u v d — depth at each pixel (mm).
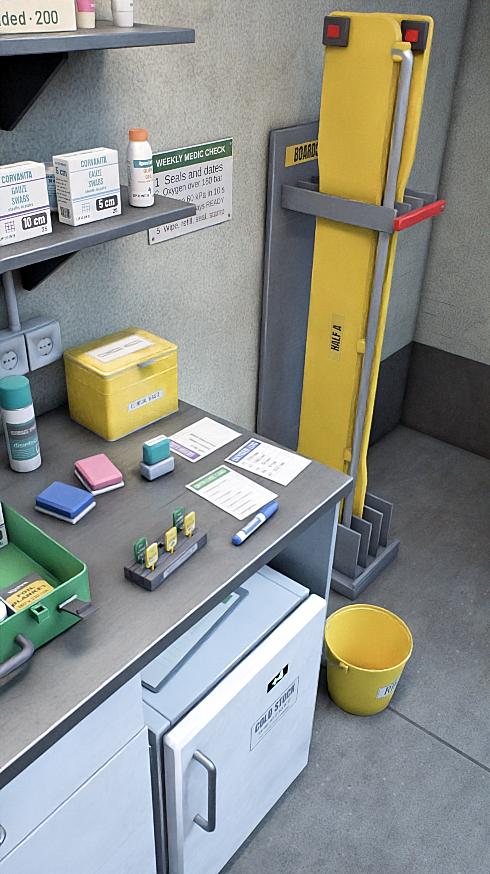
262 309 2177
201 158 1762
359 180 1891
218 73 1714
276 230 2062
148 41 1224
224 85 1743
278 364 2327
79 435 1582
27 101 1258
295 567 1688
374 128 1810
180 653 1439
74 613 1056
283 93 1922
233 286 2049
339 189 1938
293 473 1483
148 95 1576
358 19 1728
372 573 2495
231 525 1343
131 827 1275
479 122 2653
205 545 1295
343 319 2096
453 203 2832
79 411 1602
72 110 1442
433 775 1924
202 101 1706
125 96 1530
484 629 2357
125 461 1505
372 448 3230
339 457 2319
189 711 1342
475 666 2230
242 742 1489
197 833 1473
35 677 1046
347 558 2434
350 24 1744
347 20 1731
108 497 1402
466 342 3032
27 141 1389
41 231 1255
